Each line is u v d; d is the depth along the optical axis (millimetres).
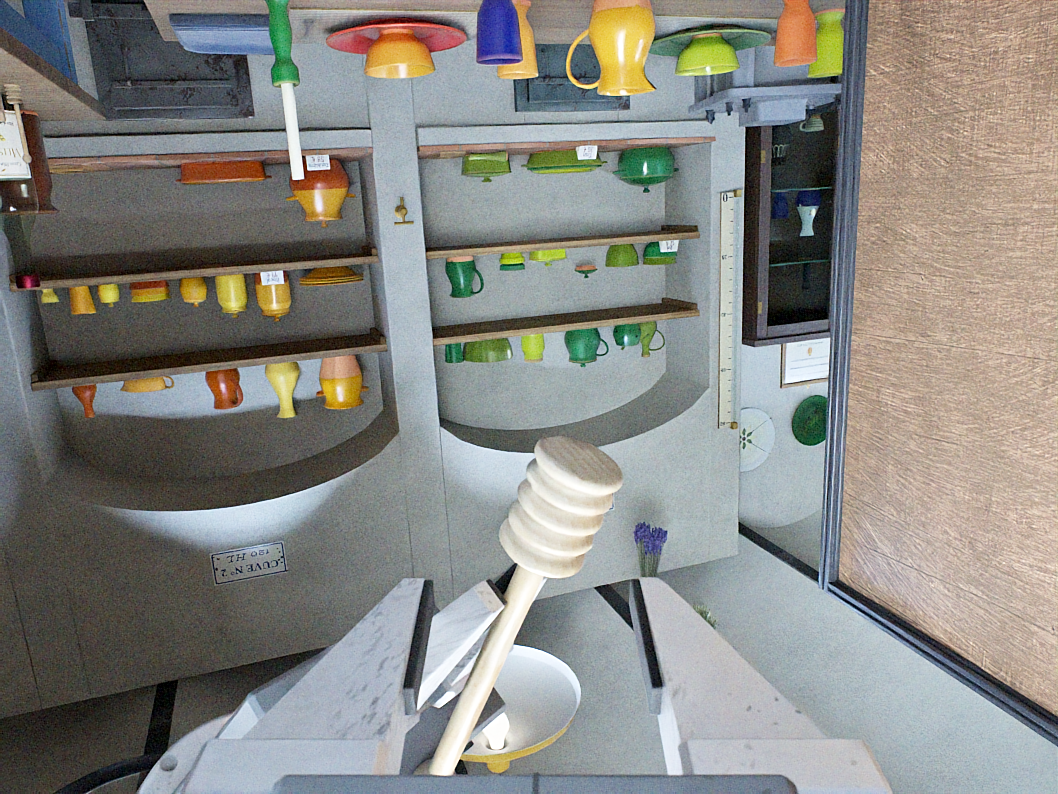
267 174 2897
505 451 3054
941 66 839
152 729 2562
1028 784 2252
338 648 145
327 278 2789
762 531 4100
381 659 141
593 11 1408
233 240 2909
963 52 811
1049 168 739
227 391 2832
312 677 137
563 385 3486
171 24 1364
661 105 2947
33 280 1251
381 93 2608
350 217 3028
